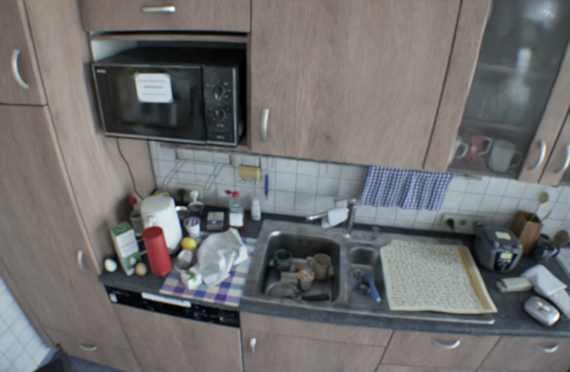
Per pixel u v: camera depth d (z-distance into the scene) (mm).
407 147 1070
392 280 1329
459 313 1186
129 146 1417
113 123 1131
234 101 1037
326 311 1188
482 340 1165
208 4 928
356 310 1192
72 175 1065
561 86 889
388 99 1001
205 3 927
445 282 1319
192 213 1580
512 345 1165
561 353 1164
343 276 1341
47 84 900
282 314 1183
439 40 890
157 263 1193
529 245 1438
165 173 1664
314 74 995
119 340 1522
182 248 1440
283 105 1058
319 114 1057
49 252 1251
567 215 1467
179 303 1264
